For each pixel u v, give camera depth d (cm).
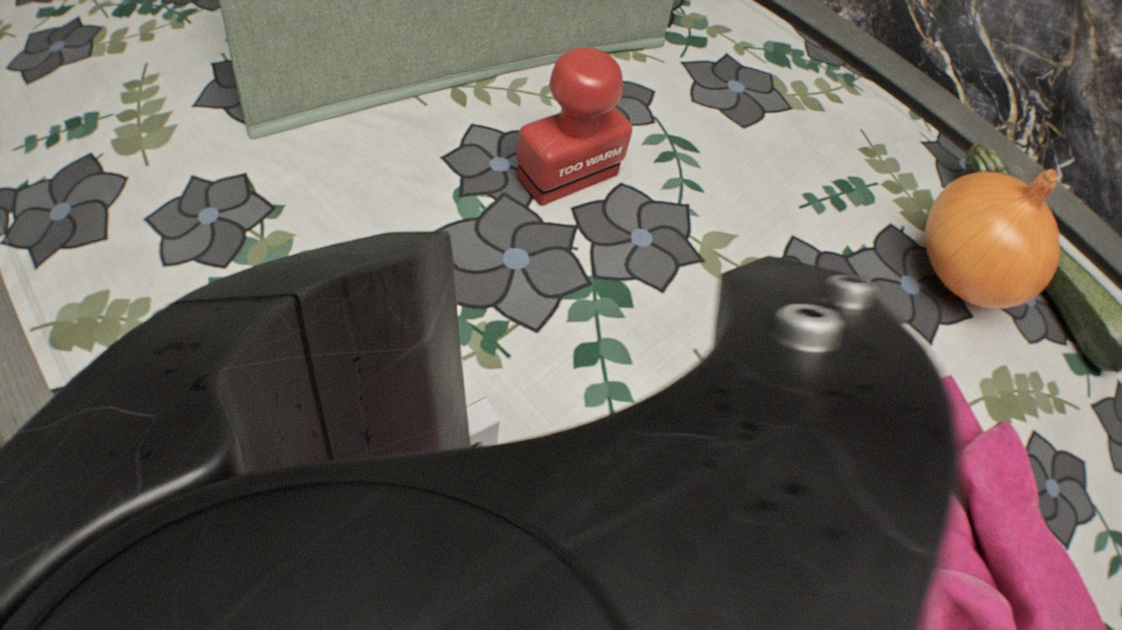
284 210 34.9
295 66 34.8
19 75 38.9
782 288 8.5
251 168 36.2
